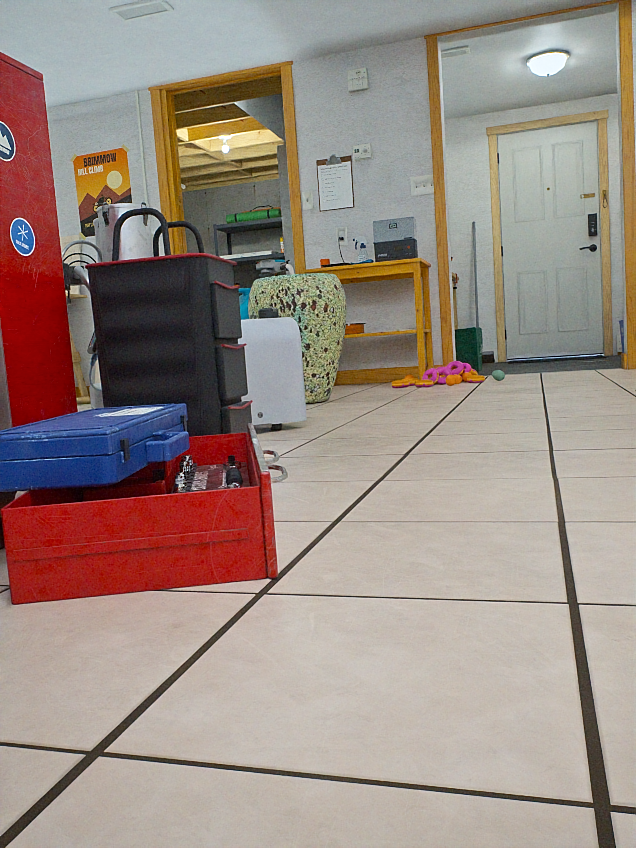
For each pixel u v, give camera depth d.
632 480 1.245
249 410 1.683
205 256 1.506
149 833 0.409
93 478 0.904
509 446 1.713
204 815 0.421
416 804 0.417
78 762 0.488
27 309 1.500
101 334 1.558
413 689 0.555
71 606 0.800
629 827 0.386
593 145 6.408
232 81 4.886
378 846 0.385
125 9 3.817
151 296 1.522
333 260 4.788
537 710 0.512
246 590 0.813
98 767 0.479
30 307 1.509
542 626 0.656
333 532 1.038
